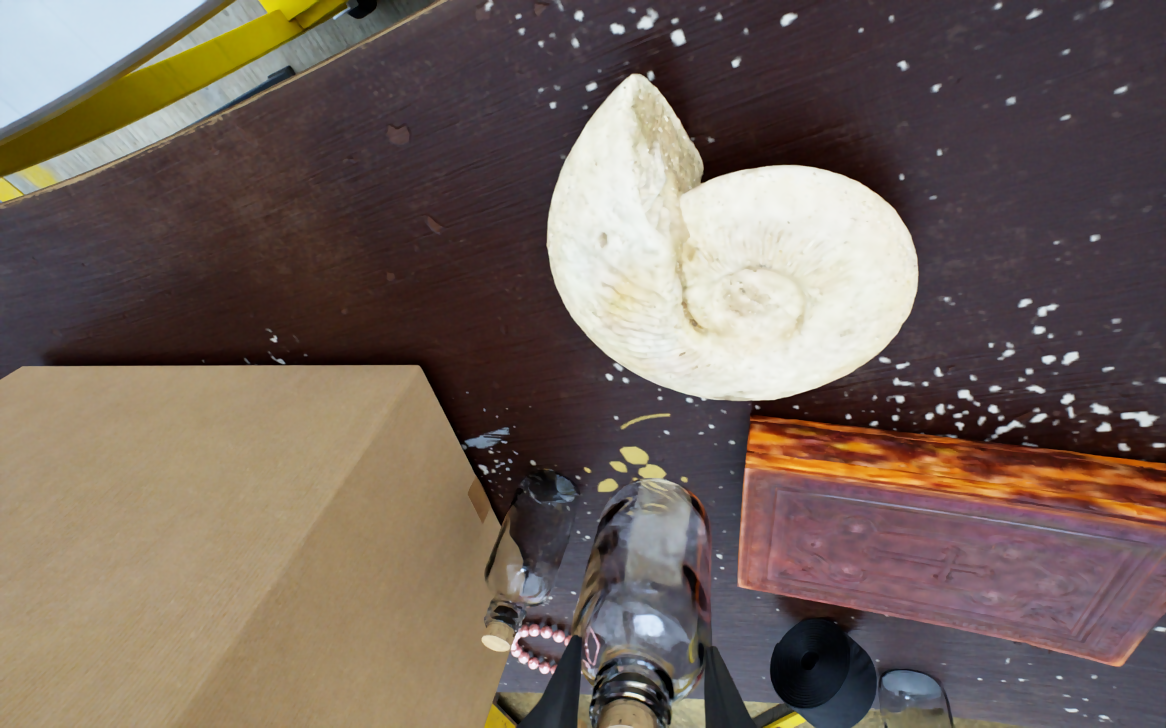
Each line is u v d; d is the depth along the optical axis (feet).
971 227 0.871
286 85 0.971
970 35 0.744
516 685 2.093
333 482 1.048
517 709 14.382
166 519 1.069
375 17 3.615
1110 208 0.825
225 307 1.300
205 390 1.318
